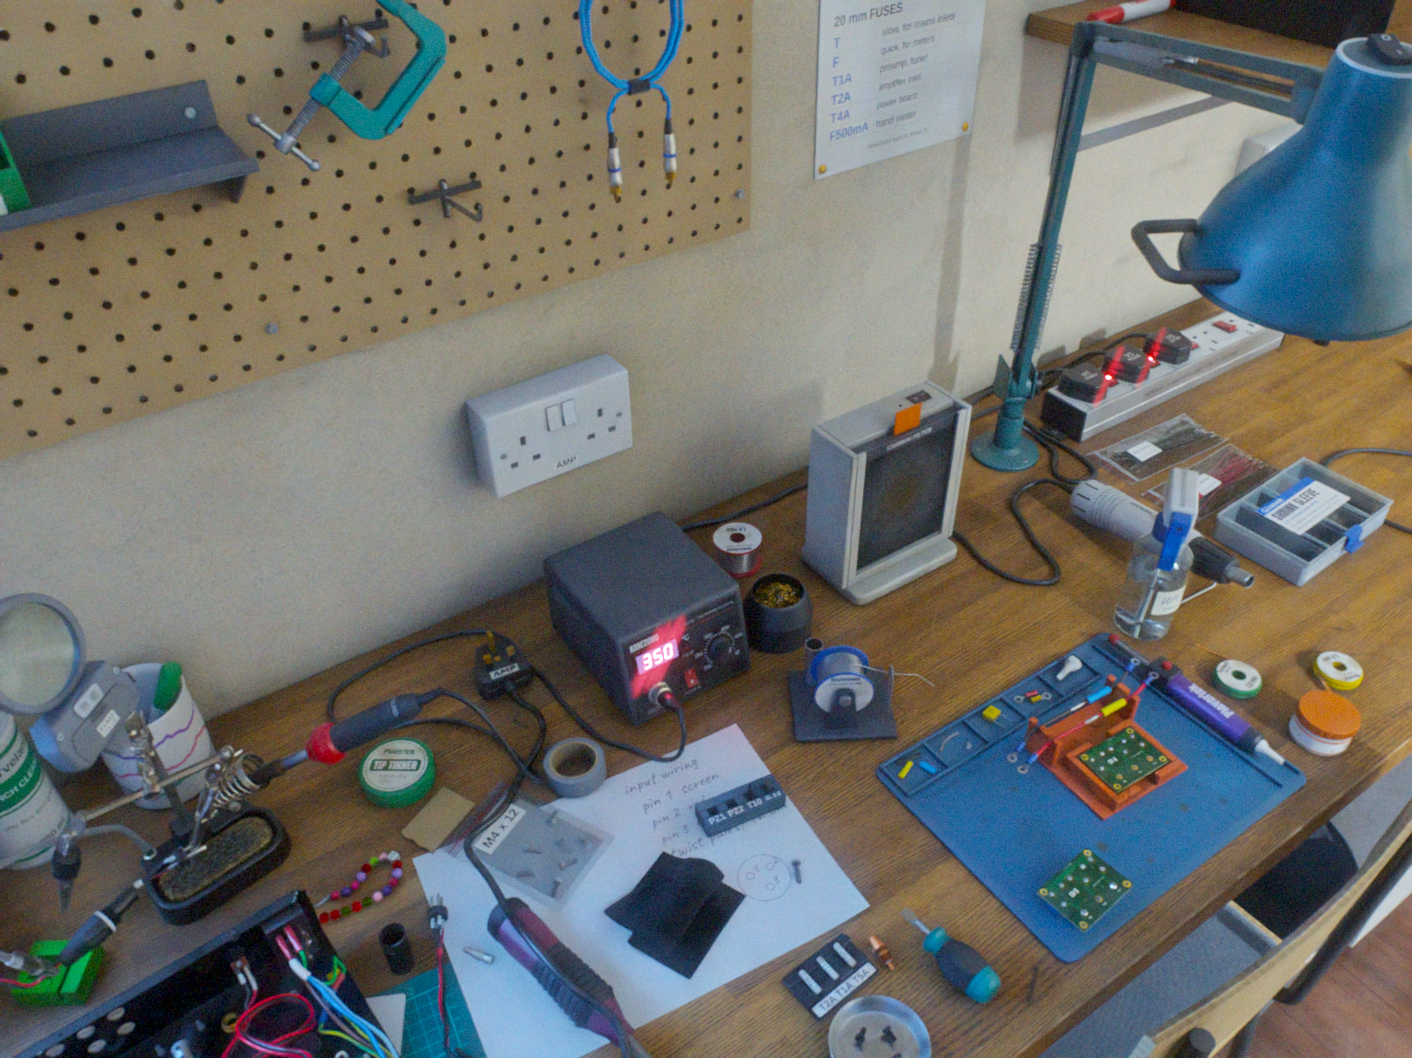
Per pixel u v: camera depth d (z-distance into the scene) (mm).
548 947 783
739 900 842
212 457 875
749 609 1042
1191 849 867
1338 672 999
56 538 837
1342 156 609
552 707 1005
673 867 862
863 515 1060
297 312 829
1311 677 1011
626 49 868
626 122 902
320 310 839
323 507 957
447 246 870
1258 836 878
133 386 789
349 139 784
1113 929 815
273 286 808
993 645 1054
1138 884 844
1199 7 1096
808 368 1212
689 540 1034
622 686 957
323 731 858
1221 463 1277
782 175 1051
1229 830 880
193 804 927
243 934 754
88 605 881
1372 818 1416
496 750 967
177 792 845
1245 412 1359
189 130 720
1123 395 1317
